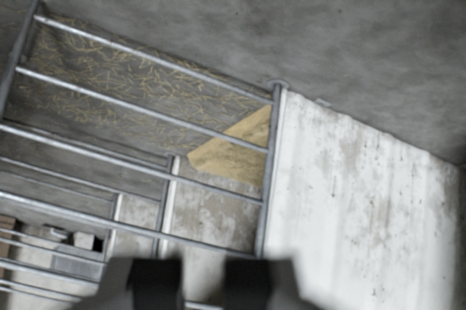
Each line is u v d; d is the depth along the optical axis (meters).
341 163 2.465
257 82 2.364
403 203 2.650
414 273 2.598
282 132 2.340
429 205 2.753
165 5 1.900
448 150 2.742
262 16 1.888
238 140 2.167
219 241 3.362
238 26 1.970
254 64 2.219
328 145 2.461
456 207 2.854
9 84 1.763
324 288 2.298
